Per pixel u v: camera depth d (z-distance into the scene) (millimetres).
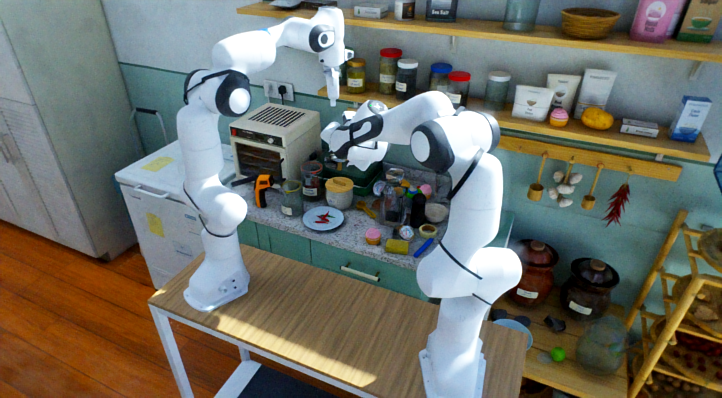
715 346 1702
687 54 1292
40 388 2177
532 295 1902
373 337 1339
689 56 1292
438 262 1032
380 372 1238
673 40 1400
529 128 1597
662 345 1533
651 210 1751
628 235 1841
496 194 952
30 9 2175
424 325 1377
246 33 1237
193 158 1221
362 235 1781
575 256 1993
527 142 1811
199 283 1431
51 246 3099
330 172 2027
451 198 988
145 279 2819
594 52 1567
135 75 2664
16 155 2639
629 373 1893
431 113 1028
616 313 1963
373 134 1165
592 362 1751
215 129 1225
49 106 2368
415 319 1398
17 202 2969
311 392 1877
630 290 1959
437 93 1044
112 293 2716
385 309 1433
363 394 1214
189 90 1214
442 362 1163
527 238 2054
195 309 1435
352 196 1922
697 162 1598
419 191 1912
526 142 1813
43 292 2725
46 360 2313
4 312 2590
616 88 1593
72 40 2393
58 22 2307
